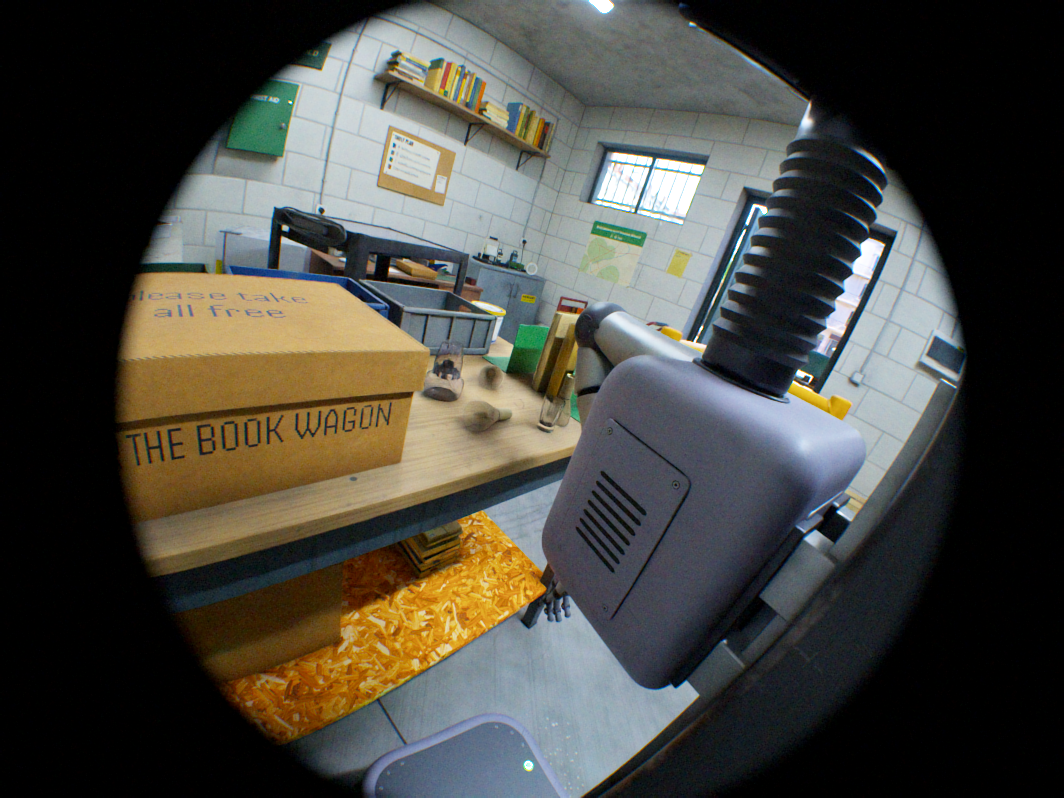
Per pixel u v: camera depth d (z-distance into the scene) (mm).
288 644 725
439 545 1077
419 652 887
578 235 3737
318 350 365
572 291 3859
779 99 2106
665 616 201
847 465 195
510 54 2722
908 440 144
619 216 3412
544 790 661
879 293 2190
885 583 99
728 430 177
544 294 4112
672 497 198
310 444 410
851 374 2363
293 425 384
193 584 352
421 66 2166
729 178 2736
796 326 205
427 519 598
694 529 189
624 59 2386
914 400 2111
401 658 858
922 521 92
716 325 236
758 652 194
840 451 187
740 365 222
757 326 212
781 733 118
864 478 2357
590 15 1931
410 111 2487
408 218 2909
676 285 3136
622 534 225
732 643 208
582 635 1327
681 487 194
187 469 317
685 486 192
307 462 418
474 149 2984
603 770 918
